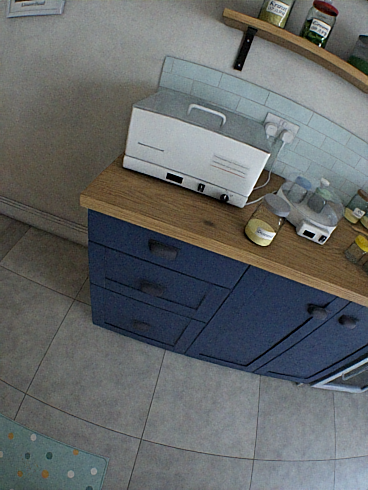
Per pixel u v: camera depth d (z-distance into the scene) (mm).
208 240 622
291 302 779
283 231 739
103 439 906
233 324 933
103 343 1235
